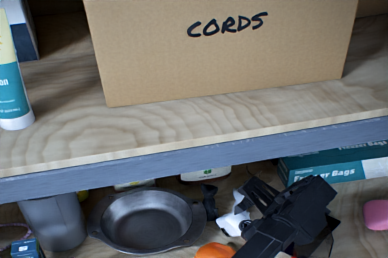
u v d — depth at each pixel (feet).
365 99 2.077
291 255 3.228
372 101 2.061
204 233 3.455
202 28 1.935
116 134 1.980
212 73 2.100
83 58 2.593
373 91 2.127
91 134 1.991
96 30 1.873
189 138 1.924
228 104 2.117
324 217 2.290
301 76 2.187
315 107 2.051
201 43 1.984
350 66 2.329
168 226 3.527
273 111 2.047
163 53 1.991
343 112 2.006
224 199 3.734
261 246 2.133
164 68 2.044
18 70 1.902
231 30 1.959
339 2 1.944
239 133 1.943
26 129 2.053
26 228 3.612
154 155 1.928
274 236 2.155
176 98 2.169
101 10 1.817
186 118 2.046
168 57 2.008
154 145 1.901
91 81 2.373
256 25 1.960
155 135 1.957
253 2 1.887
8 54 1.840
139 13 1.848
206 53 2.022
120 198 3.587
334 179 3.768
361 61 2.363
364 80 2.210
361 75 2.250
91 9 1.809
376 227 3.258
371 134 2.091
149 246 3.380
